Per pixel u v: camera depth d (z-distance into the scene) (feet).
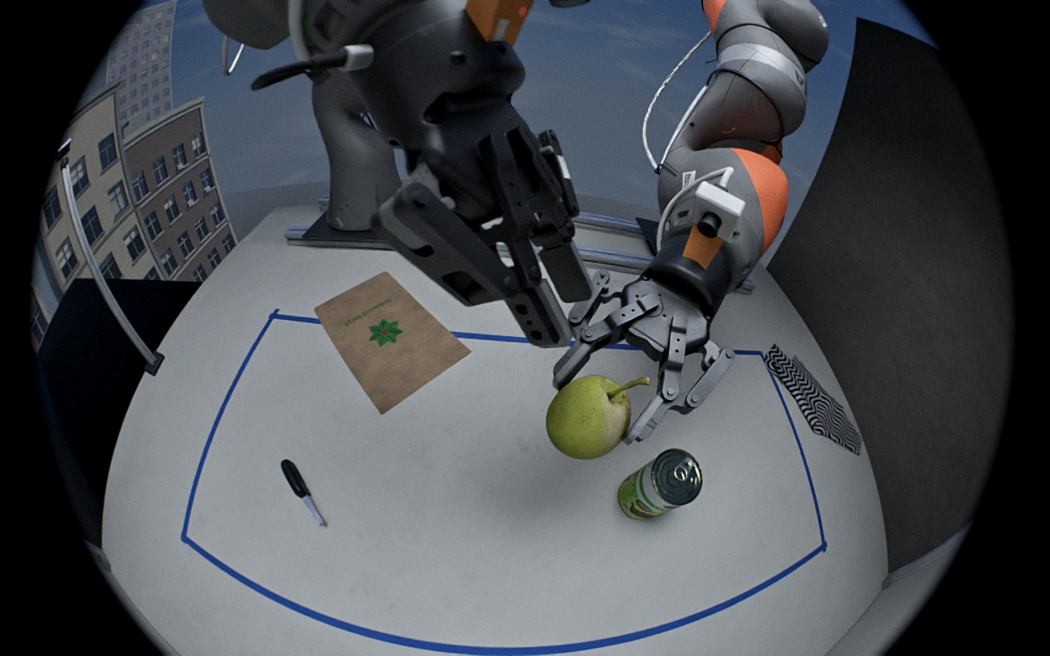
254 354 1.443
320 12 0.199
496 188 0.387
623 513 1.187
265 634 0.425
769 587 0.803
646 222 2.982
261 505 0.891
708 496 1.243
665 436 1.493
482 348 1.770
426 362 1.642
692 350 0.738
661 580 0.942
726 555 0.996
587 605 0.870
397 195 0.286
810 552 0.885
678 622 0.771
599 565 1.006
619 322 0.738
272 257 2.099
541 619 0.819
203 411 1.079
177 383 1.108
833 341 3.694
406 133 0.329
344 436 1.262
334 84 1.426
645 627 0.774
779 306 2.622
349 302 1.866
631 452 1.416
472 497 1.182
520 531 1.099
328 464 1.144
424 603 0.809
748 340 2.144
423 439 1.338
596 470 1.336
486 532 1.079
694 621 0.760
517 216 0.397
